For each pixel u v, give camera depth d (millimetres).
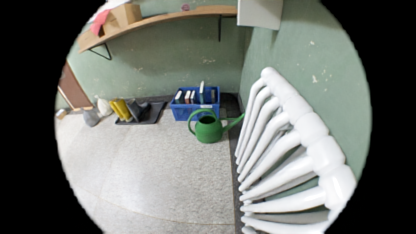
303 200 93
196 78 1078
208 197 581
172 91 1183
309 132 122
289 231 91
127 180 621
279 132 280
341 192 59
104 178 599
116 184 586
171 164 735
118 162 714
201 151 812
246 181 336
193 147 837
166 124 1014
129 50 815
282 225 116
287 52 312
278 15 286
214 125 752
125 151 793
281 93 192
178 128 976
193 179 662
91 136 891
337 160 80
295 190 270
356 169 98
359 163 95
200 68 1002
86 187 507
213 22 710
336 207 58
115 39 710
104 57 743
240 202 551
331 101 171
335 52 137
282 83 200
